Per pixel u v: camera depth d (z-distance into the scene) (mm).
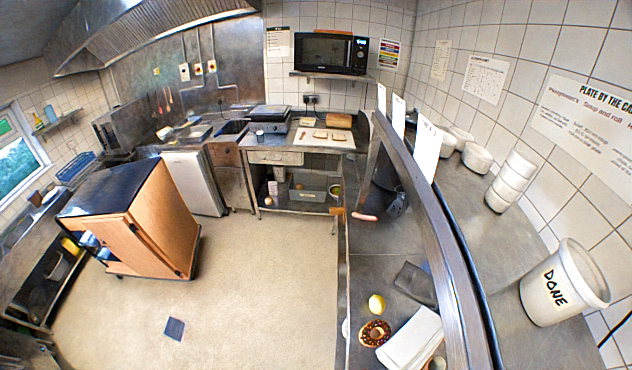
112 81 1348
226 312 1188
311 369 905
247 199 1768
